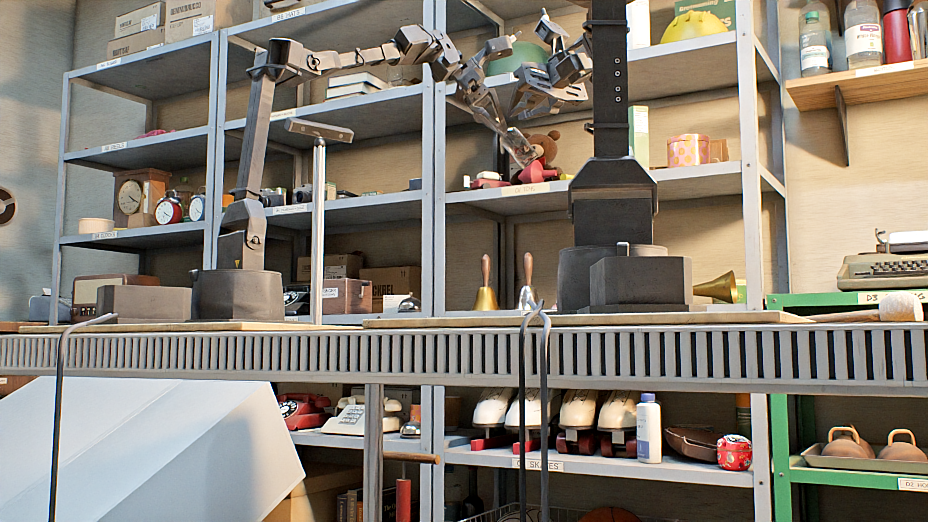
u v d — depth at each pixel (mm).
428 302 2399
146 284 3272
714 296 2050
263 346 856
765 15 2450
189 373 958
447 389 2883
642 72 2330
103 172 3986
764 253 2385
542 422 664
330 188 3150
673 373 650
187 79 3512
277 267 3347
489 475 2767
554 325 748
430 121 2458
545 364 670
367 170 3160
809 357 605
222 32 2959
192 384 2567
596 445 2470
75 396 2732
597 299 800
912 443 1847
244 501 2334
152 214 3227
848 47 2152
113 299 1079
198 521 2191
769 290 2368
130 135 3909
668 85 2444
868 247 2248
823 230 2310
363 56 1378
